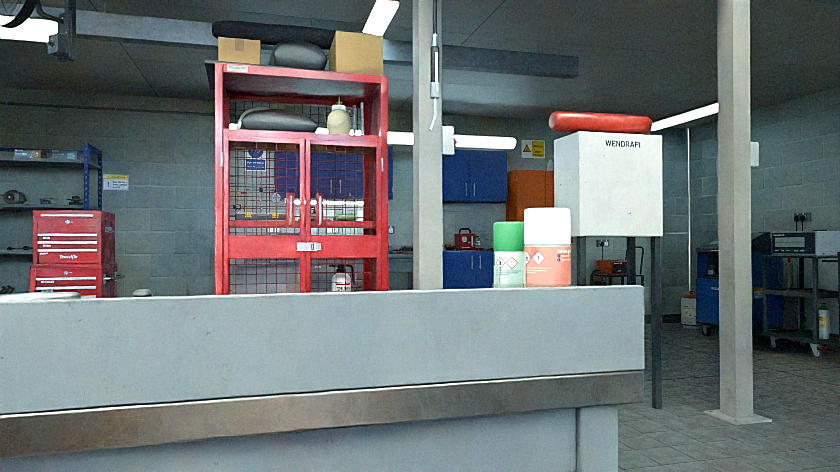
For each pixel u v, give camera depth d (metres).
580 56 4.508
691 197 7.285
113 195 5.606
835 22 3.858
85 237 4.118
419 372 0.617
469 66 3.961
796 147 5.863
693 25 3.886
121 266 5.617
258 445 0.593
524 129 6.744
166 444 0.570
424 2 2.793
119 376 0.542
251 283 3.132
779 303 5.833
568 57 4.159
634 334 0.686
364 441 0.621
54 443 0.527
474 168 6.278
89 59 4.566
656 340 3.470
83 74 4.966
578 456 0.683
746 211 3.272
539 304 0.655
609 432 0.687
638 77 5.085
